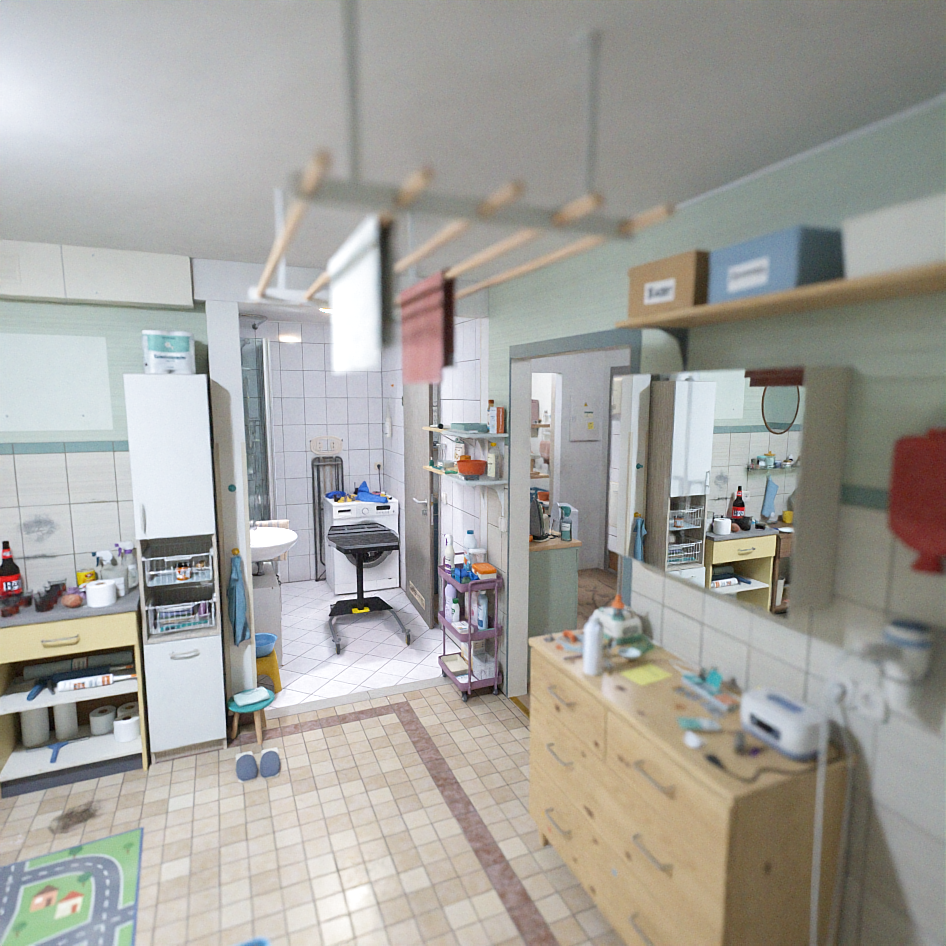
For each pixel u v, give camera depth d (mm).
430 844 2473
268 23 1100
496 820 2611
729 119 1476
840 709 1670
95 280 2807
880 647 1384
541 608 3810
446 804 2713
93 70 1267
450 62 1223
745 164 1762
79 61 1234
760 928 1572
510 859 2397
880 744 1574
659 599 2331
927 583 1449
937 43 1171
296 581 5897
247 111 1439
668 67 1243
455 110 1426
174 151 1679
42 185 1968
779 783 1513
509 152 1670
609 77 1280
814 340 1682
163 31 1129
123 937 2060
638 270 1989
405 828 2563
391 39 1146
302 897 2218
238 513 3209
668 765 1668
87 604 2827
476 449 3893
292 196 953
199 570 2979
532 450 7617
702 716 1814
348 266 1338
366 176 1857
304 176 957
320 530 5861
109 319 2974
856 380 1579
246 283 3084
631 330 2396
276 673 3711
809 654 1748
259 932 2078
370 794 2778
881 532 1540
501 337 3475
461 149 1651
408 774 2922
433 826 2577
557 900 2206
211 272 3016
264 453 5588
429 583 4653
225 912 2158
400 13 1069
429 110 1427
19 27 1125
